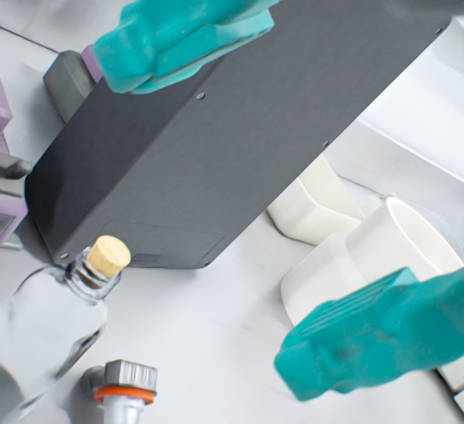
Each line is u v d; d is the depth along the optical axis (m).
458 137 1.071
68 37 0.574
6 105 0.315
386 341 0.157
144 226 0.394
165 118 0.328
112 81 0.167
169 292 0.440
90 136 0.362
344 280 0.505
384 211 0.516
